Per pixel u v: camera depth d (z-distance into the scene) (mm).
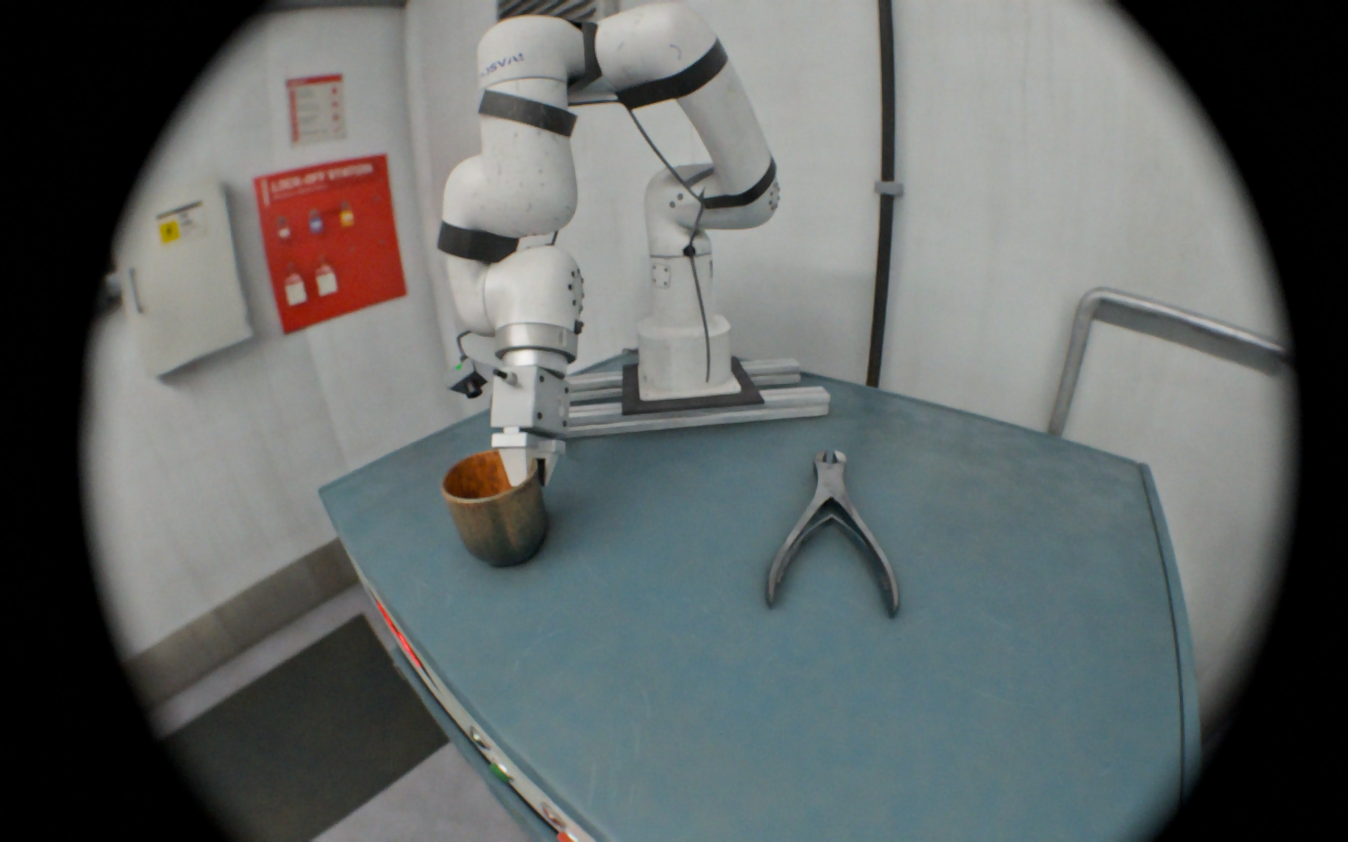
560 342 403
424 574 387
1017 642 291
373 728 1139
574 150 980
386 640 1462
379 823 883
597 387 708
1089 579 331
